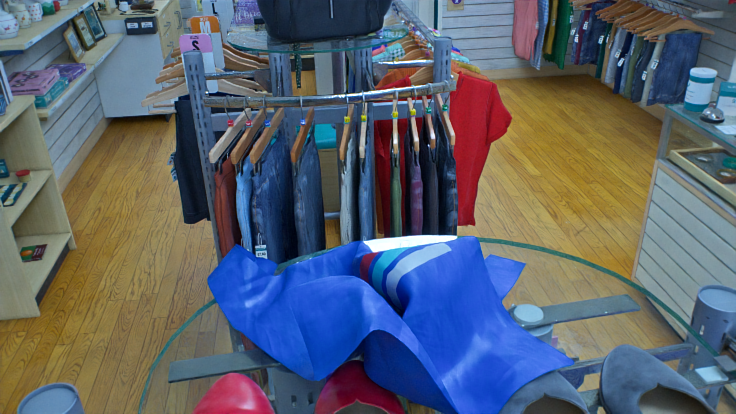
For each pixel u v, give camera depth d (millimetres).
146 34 4797
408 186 1863
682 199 2448
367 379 566
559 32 5440
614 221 3540
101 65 4861
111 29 4747
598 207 3689
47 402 635
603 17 4585
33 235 3344
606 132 4722
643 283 2789
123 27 4752
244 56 2498
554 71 6003
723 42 4124
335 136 3531
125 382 2505
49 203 3271
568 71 6021
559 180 4020
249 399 547
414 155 1823
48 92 3250
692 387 550
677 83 4072
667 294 2612
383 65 1956
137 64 4892
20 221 3297
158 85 4989
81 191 4052
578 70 6030
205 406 541
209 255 3329
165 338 2738
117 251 3388
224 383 570
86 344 2716
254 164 1596
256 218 1654
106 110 5029
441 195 1858
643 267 2792
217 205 1646
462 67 2328
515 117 5054
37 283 2945
